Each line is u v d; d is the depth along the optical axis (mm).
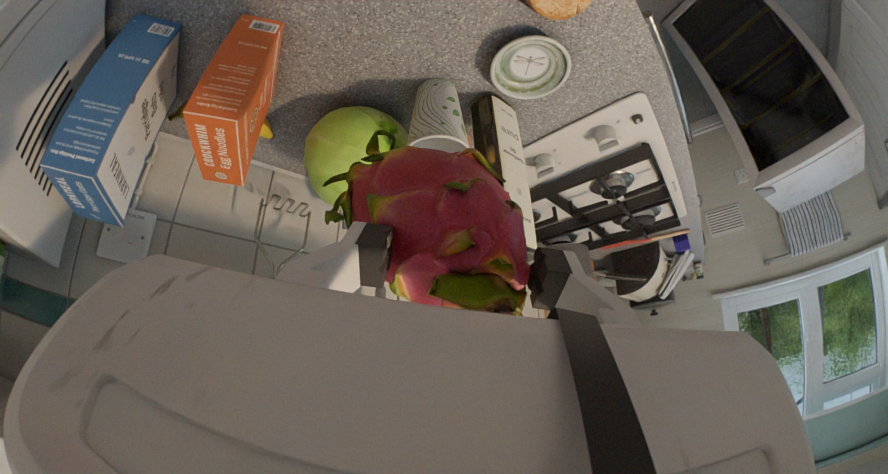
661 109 367
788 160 504
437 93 337
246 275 66
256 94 249
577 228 748
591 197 640
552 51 292
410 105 398
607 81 335
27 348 158
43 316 196
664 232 857
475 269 104
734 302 1255
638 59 292
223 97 205
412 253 113
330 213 167
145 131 246
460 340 58
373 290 617
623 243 947
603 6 234
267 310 57
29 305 177
